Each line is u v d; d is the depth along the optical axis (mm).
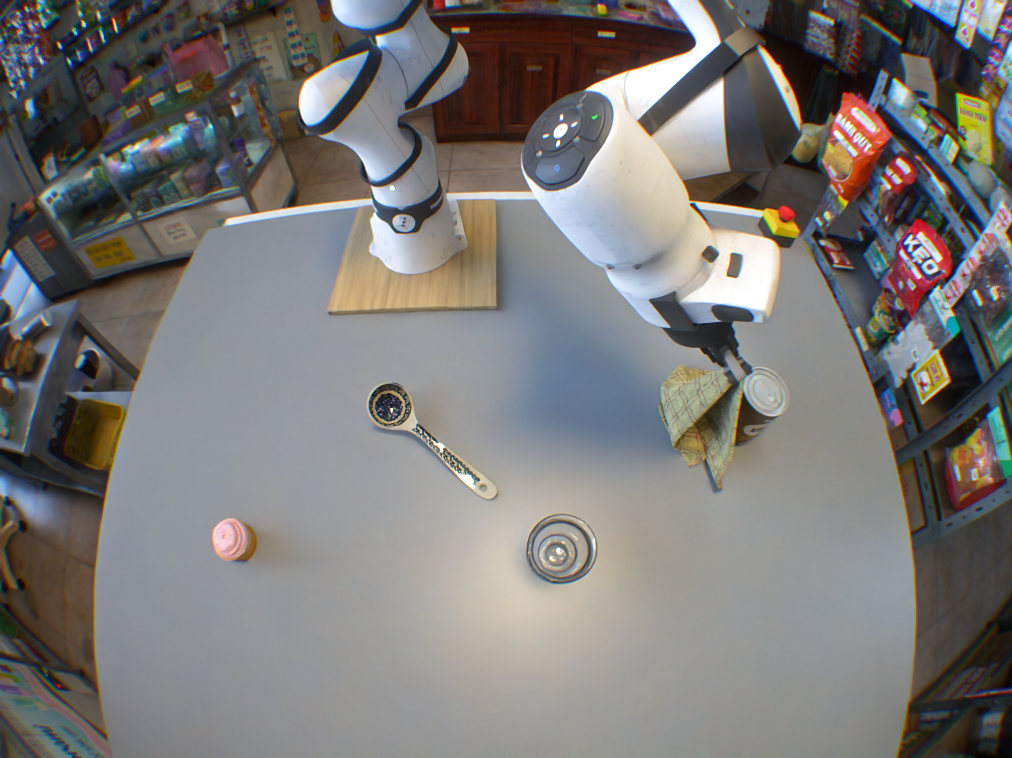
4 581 924
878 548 488
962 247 743
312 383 655
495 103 2142
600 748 394
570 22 1690
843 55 1455
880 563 475
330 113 435
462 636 475
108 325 1784
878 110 2028
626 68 1917
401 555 526
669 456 590
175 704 381
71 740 307
